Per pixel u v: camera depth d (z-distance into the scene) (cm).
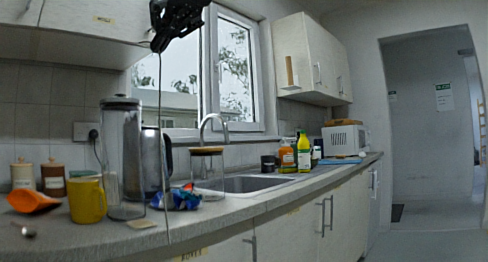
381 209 223.0
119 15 70.2
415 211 253.5
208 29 155.4
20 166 55.8
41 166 63.6
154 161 70.4
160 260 45.6
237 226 63.4
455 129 263.4
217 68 153.9
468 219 171.6
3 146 60.1
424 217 224.4
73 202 43.6
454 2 162.7
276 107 186.3
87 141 87.1
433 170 285.4
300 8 242.4
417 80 307.8
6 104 62.0
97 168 89.0
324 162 160.5
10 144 62.4
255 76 185.0
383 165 226.3
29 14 47.4
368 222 169.8
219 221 56.1
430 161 290.2
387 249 176.1
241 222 64.6
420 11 193.3
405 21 207.0
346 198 127.9
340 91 210.0
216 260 56.7
